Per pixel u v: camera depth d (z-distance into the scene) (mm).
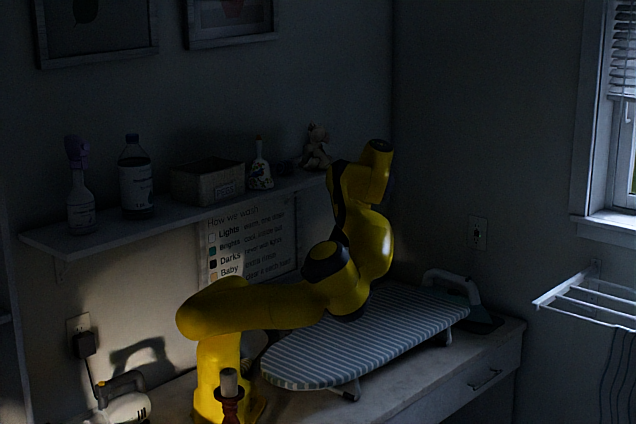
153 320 2335
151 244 2277
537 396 2779
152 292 2312
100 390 2050
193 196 2150
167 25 2172
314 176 2403
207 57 2290
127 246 2219
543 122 2536
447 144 2802
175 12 2183
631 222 2437
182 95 2253
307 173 2437
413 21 2784
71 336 2140
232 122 2404
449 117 2771
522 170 2625
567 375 2679
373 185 2230
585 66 2386
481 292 2843
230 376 1861
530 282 2698
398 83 2887
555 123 2509
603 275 2512
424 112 2838
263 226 2568
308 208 2718
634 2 2364
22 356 1619
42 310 2068
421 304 2608
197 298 2014
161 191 2266
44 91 1955
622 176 2507
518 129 2602
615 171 2523
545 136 2542
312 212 2737
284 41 2491
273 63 2476
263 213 2556
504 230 2722
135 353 2311
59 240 1919
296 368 2230
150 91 2175
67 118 2013
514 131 2613
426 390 2348
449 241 2889
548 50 2471
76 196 1923
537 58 2502
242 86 2404
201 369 2104
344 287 1932
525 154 2604
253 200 2214
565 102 2471
